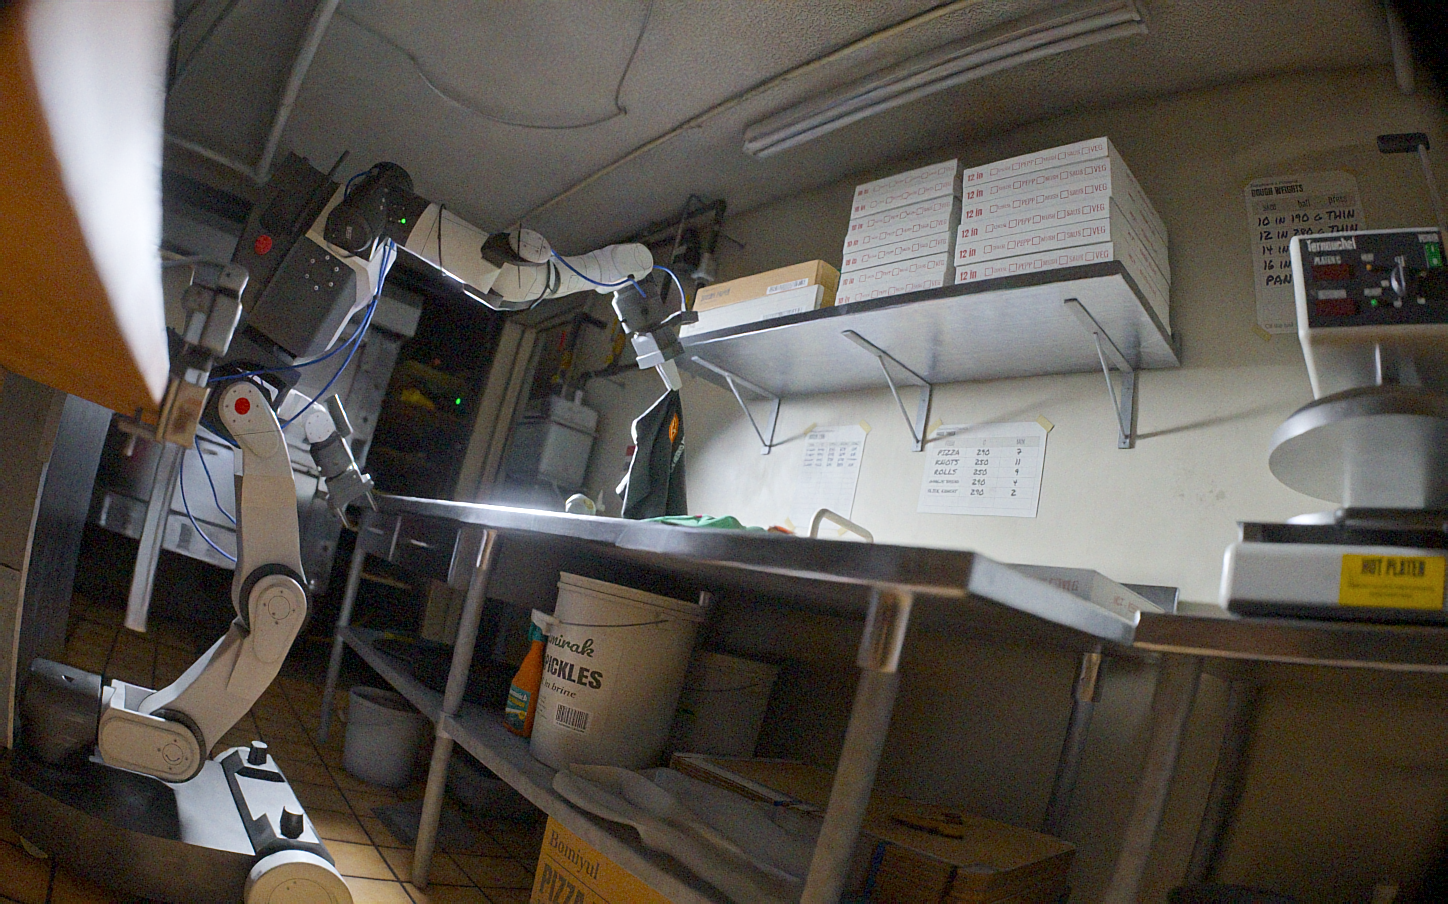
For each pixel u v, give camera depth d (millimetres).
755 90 1838
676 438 1499
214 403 1132
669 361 1510
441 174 2664
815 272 1634
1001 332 1357
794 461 2006
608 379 2748
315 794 1814
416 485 4327
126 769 1068
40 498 935
